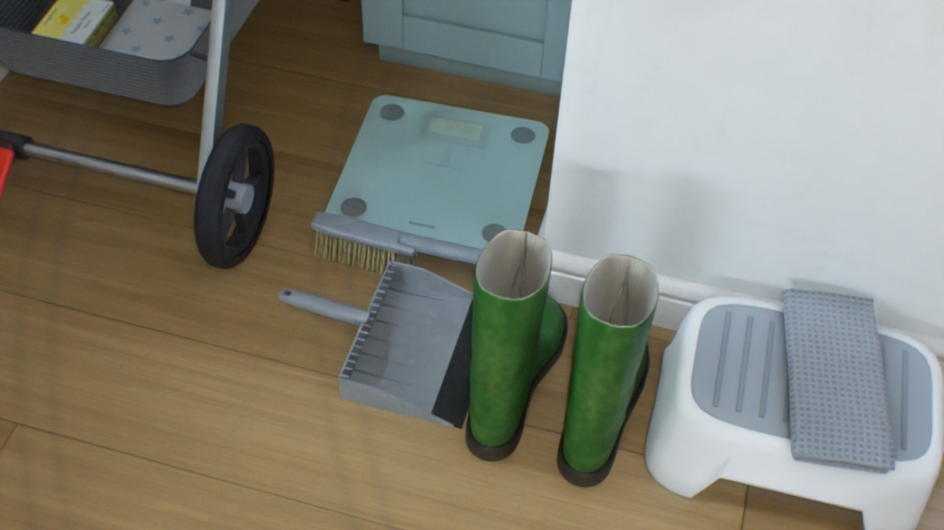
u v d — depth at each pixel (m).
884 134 1.249
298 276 1.630
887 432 1.299
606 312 1.312
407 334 1.564
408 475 1.426
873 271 1.413
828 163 1.303
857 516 1.407
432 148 1.774
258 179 1.635
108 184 1.737
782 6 1.163
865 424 1.305
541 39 1.765
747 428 1.320
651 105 1.311
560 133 1.384
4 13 1.648
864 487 1.310
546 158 1.802
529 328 1.227
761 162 1.330
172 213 1.702
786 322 1.405
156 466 1.423
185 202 1.717
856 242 1.384
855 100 1.226
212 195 1.481
